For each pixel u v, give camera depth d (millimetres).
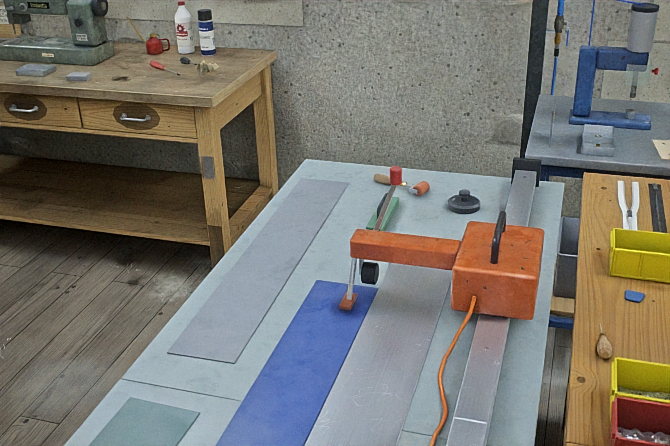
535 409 1467
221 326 1730
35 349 3137
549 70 3398
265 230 2121
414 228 2114
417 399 1502
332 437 1413
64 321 3307
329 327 1715
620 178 2262
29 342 3180
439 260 1713
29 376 2985
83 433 1444
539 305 1772
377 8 3496
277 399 1509
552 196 2262
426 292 1827
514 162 2306
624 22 3224
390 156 3795
